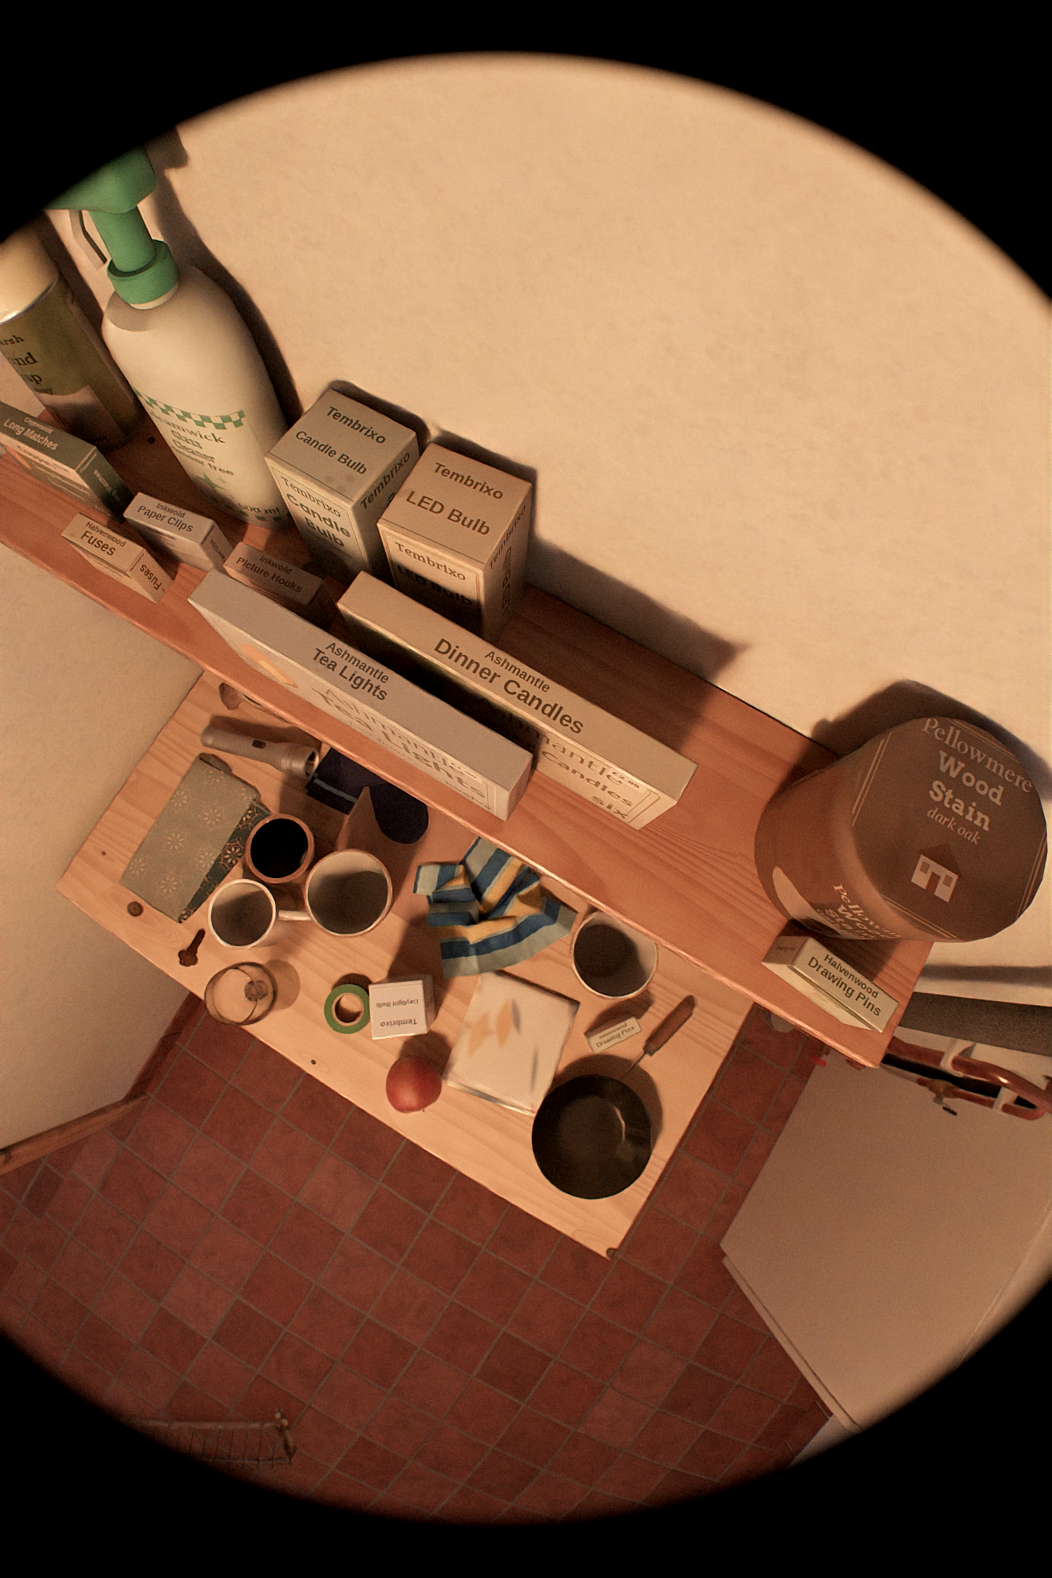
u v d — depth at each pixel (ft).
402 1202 5.103
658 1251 5.009
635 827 1.323
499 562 1.125
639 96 0.485
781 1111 5.250
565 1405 4.716
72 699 2.429
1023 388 0.541
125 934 2.757
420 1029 2.320
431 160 0.659
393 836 2.824
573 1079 2.526
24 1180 5.081
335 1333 4.852
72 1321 4.799
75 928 3.229
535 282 0.757
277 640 1.110
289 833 2.790
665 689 1.404
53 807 2.636
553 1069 2.605
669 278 0.662
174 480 1.526
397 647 1.150
